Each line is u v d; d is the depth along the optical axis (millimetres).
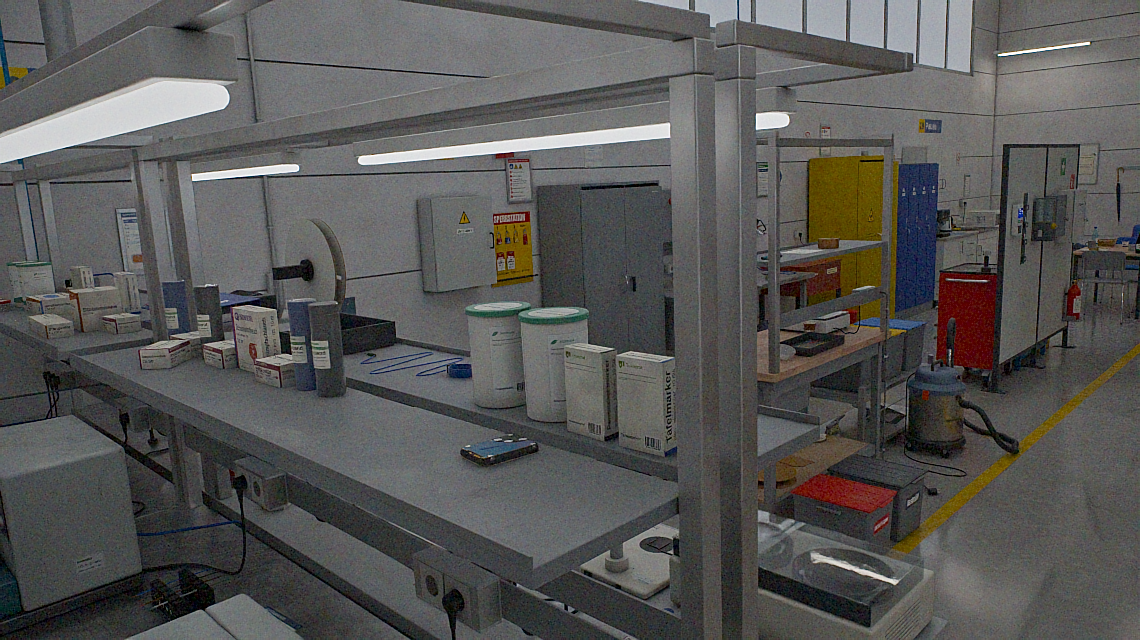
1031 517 4104
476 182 5488
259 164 2984
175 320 2192
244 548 1982
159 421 2550
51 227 3542
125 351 2220
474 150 2091
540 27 5771
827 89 8822
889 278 4550
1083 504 4230
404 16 4970
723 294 1037
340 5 4662
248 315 1843
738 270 1015
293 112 4520
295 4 4471
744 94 982
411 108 1306
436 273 5128
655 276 6211
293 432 1388
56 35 2807
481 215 5334
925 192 9689
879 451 5163
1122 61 11409
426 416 1448
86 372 2057
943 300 6642
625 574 1863
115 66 783
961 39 11566
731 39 970
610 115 1736
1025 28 11851
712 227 960
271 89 4419
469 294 5534
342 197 4784
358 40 4764
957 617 3229
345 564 2026
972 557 3716
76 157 3786
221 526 2296
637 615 1277
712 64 930
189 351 2069
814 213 8675
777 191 3608
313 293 2932
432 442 1298
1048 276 7145
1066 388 6388
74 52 952
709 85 930
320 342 1594
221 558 2092
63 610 1844
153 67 717
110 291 2622
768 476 3883
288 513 2368
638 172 6686
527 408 1412
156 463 2892
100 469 1872
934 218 9964
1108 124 11643
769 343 3742
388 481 1133
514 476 1130
